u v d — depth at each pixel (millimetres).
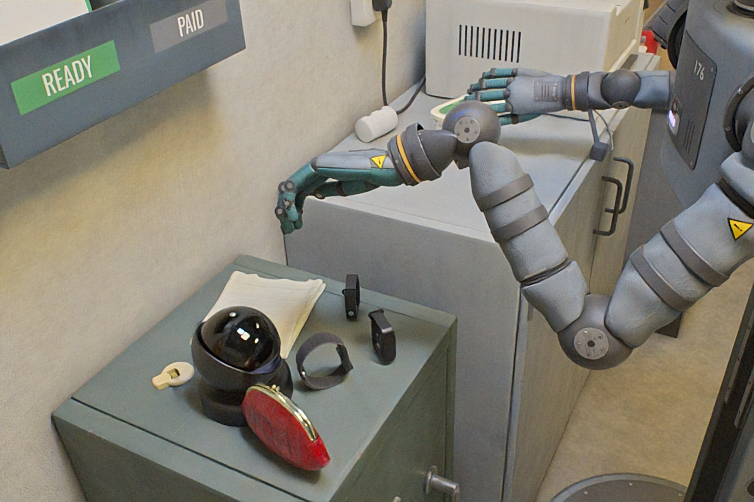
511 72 1229
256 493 805
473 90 1265
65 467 968
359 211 1184
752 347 1053
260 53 1119
